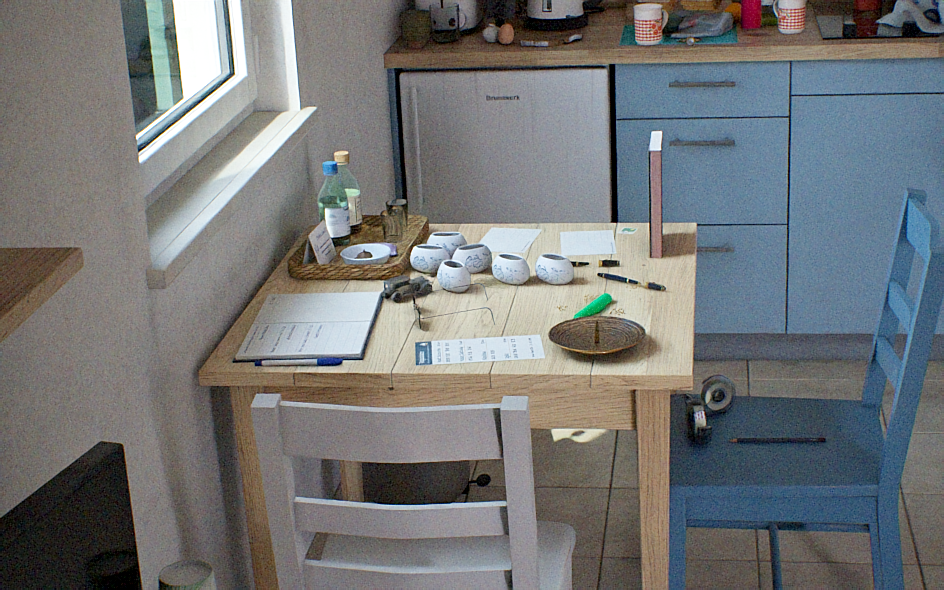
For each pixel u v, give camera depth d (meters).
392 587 2.362
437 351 2.740
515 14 4.803
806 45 4.191
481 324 2.851
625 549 3.623
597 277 3.052
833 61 4.234
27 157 2.084
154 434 2.560
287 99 3.469
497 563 2.653
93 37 2.307
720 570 3.516
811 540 3.621
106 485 1.582
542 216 4.452
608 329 2.772
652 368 2.628
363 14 4.099
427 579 2.351
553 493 3.895
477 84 4.353
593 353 2.692
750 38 4.308
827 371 4.506
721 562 3.548
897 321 3.096
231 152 3.169
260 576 2.878
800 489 2.860
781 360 4.595
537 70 4.327
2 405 2.011
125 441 2.434
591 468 4.011
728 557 3.568
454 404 2.728
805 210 4.377
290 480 2.322
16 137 2.051
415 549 2.710
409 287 2.994
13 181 2.042
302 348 2.755
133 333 2.467
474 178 4.442
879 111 4.261
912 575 3.458
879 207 4.347
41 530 1.485
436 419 2.218
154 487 2.561
